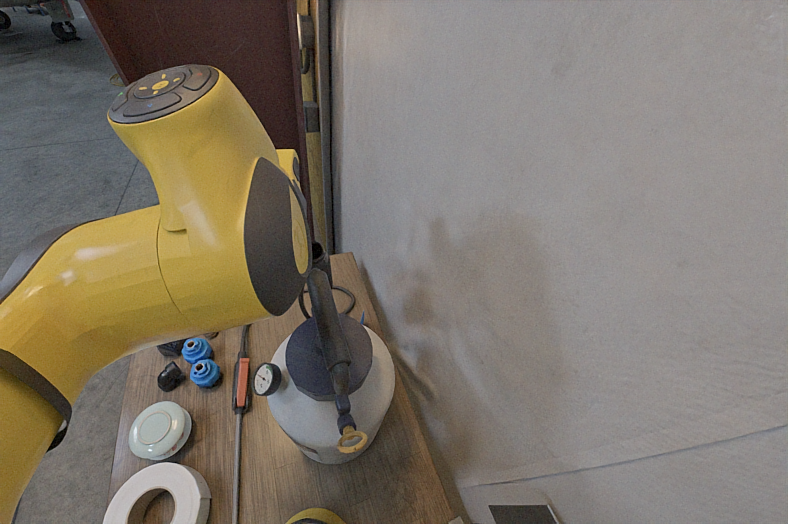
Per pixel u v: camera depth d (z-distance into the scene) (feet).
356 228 3.275
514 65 0.862
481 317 1.280
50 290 0.461
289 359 1.157
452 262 1.434
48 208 7.022
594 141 0.681
